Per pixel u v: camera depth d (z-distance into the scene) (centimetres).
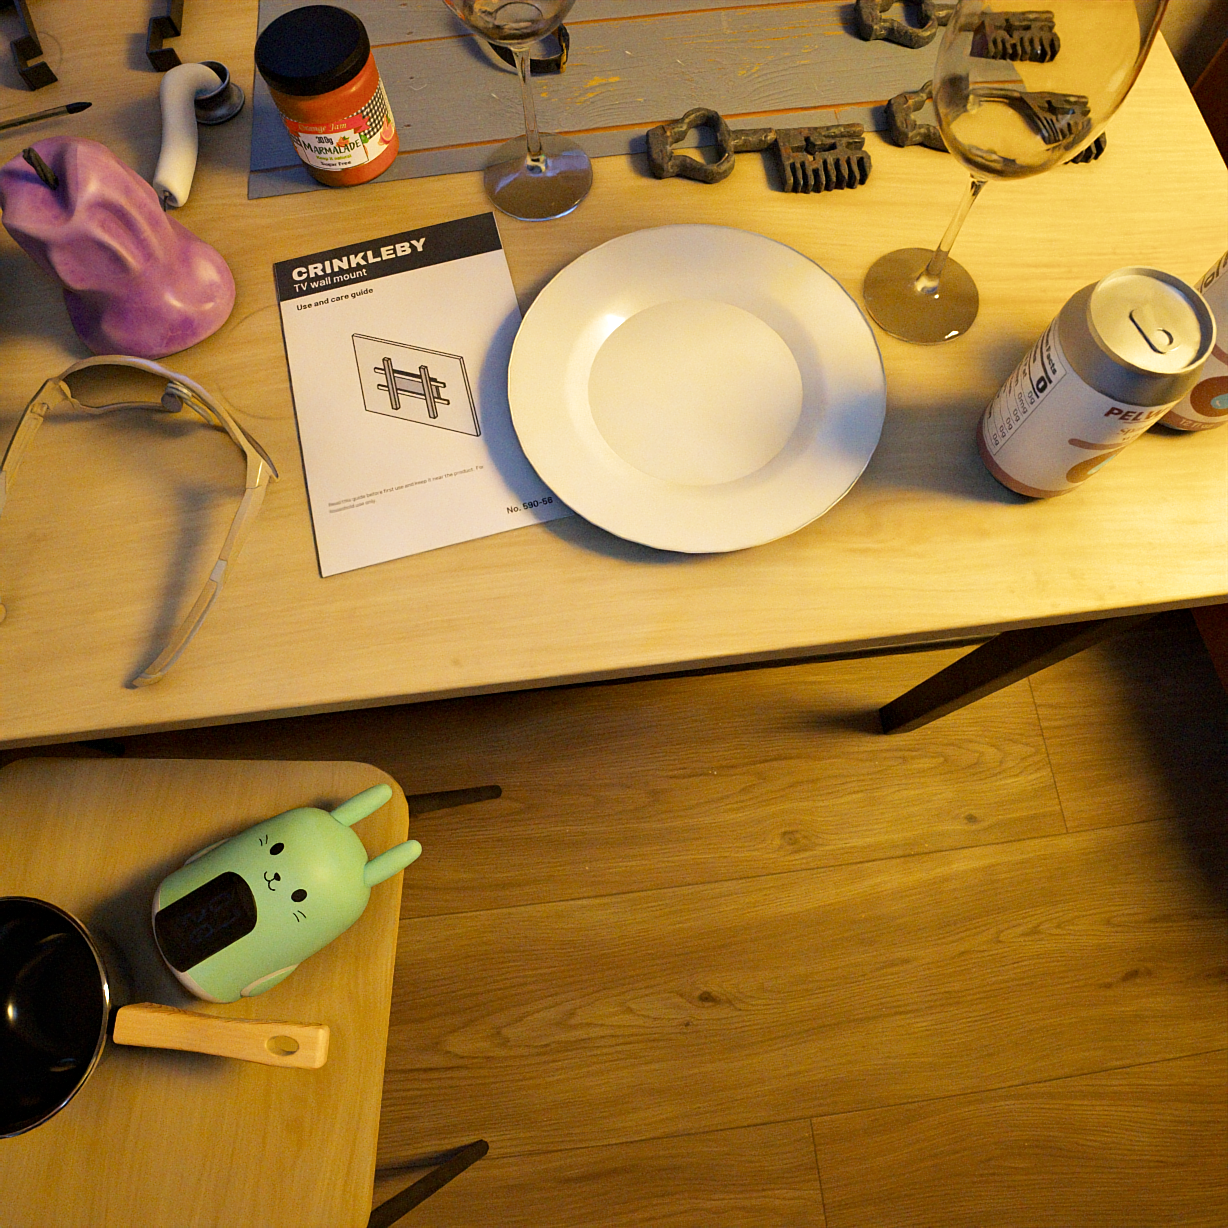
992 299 48.0
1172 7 94.4
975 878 109.3
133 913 67.1
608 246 47.4
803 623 42.4
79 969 65.7
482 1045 104.4
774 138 50.5
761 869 110.2
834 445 43.6
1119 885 108.6
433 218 50.4
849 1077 102.5
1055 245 49.1
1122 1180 98.1
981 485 44.5
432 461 45.2
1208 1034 102.8
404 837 68.9
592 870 110.6
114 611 43.2
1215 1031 102.9
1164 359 33.2
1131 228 49.4
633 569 43.4
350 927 66.6
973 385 46.3
